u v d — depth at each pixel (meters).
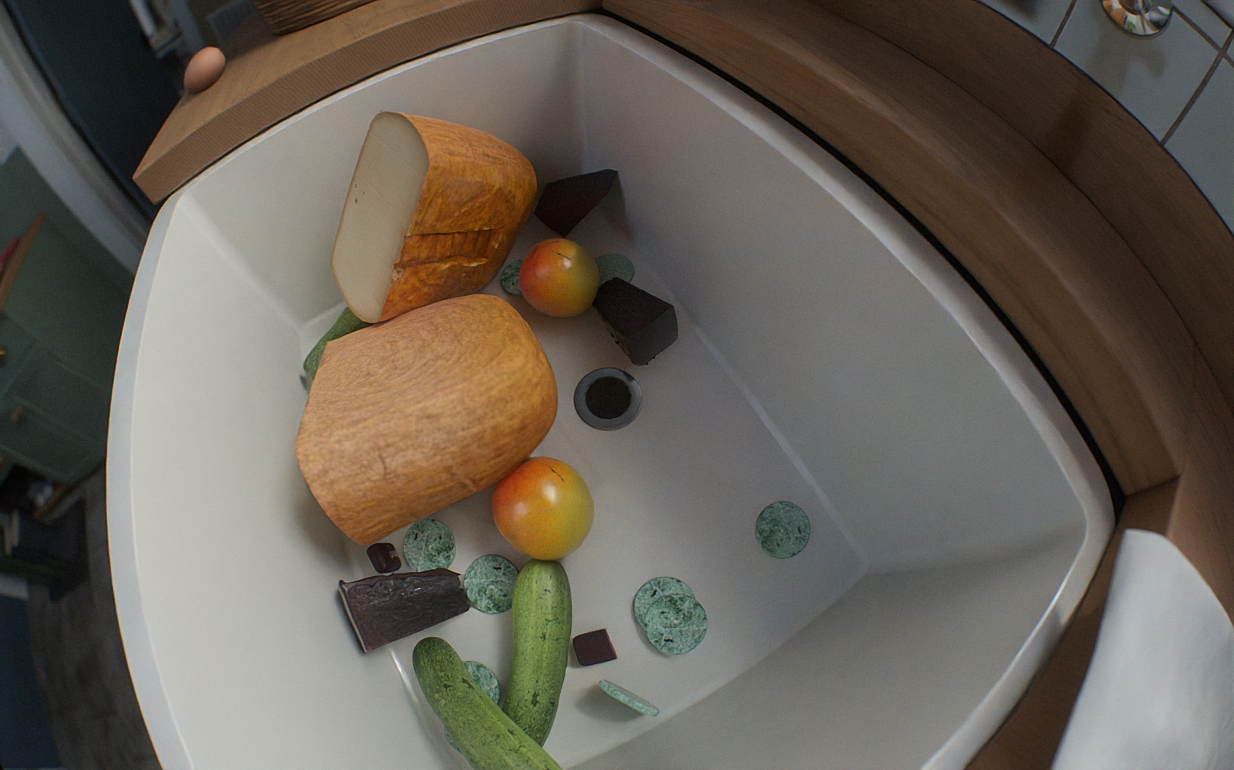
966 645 0.130
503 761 0.180
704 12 0.245
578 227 0.493
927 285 0.178
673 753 0.199
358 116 0.294
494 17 0.299
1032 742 0.063
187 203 0.234
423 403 0.230
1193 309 0.118
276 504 0.246
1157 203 0.124
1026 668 0.093
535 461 0.298
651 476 0.358
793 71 0.215
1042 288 0.143
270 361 0.326
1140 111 0.111
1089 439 0.239
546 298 0.378
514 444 0.264
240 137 0.242
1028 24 0.150
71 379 0.573
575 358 0.410
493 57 0.322
